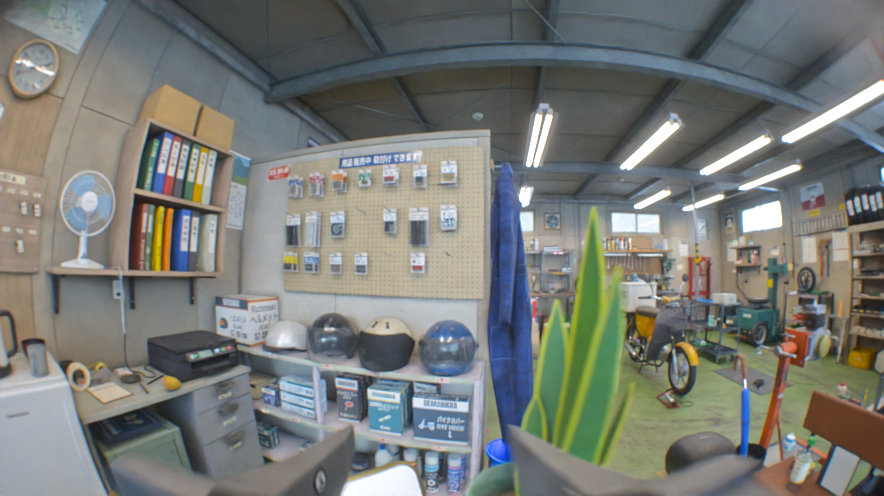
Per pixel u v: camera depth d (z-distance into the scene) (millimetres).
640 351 3271
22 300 384
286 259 1642
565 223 5677
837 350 1760
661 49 1486
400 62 1737
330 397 1649
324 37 1600
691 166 3504
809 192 2450
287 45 1611
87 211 639
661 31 1318
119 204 845
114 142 831
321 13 1372
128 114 874
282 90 1891
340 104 2527
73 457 311
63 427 319
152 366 1006
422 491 273
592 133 3004
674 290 4884
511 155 3866
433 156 1598
